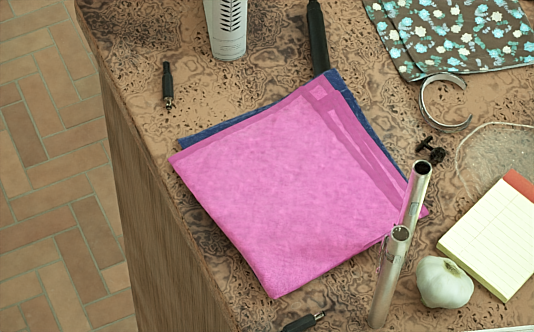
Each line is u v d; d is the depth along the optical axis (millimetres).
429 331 909
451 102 1030
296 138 984
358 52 1057
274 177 963
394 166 987
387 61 1052
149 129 1003
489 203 962
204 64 1043
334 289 926
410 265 940
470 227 949
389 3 1083
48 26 2233
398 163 993
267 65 1045
